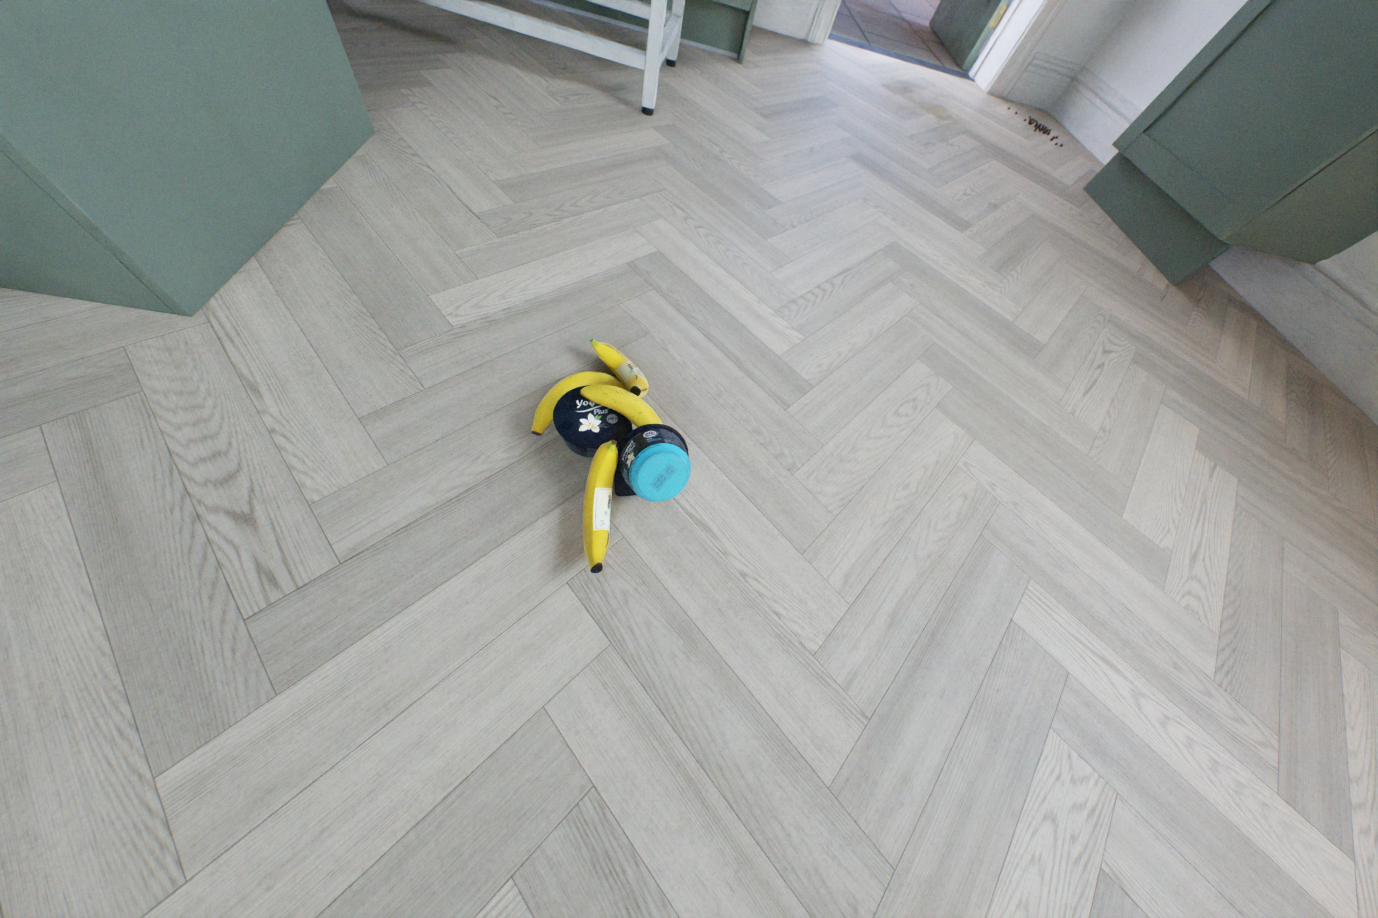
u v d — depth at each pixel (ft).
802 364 2.652
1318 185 3.558
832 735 1.590
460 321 2.297
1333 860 1.705
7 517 1.450
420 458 1.846
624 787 1.391
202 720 1.280
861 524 2.111
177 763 1.223
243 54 2.057
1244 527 2.654
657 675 1.582
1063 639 1.992
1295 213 3.758
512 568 1.681
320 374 1.966
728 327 2.700
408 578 1.591
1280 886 1.617
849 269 3.350
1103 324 3.687
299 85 2.389
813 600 1.854
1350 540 2.790
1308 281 4.187
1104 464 2.711
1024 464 2.567
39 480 1.526
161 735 1.246
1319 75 3.523
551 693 1.488
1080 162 6.101
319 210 2.536
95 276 1.809
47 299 1.898
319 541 1.598
